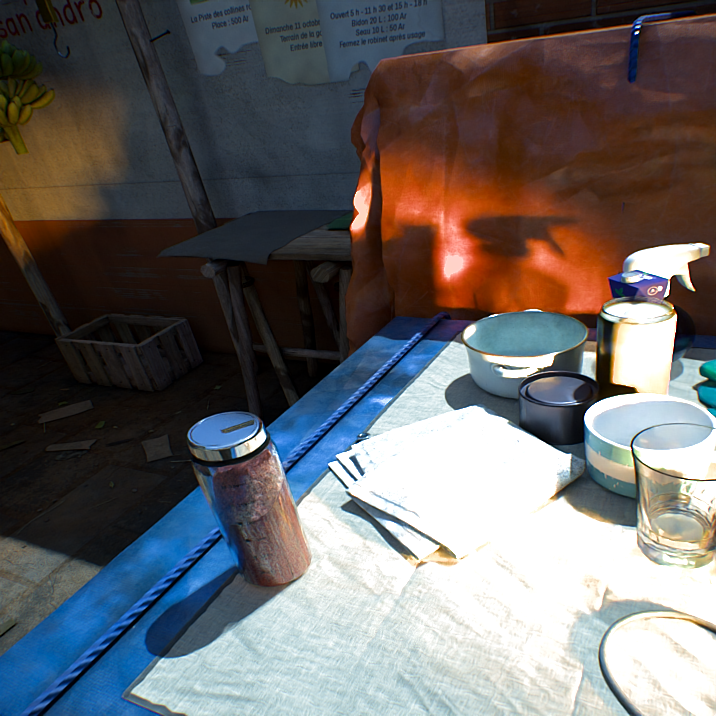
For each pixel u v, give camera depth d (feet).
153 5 6.322
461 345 2.883
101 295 9.402
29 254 8.849
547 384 2.145
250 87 6.413
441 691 1.350
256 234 6.096
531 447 1.940
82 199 8.379
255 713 1.358
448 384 2.564
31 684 1.499
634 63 2.493
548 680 1.343
